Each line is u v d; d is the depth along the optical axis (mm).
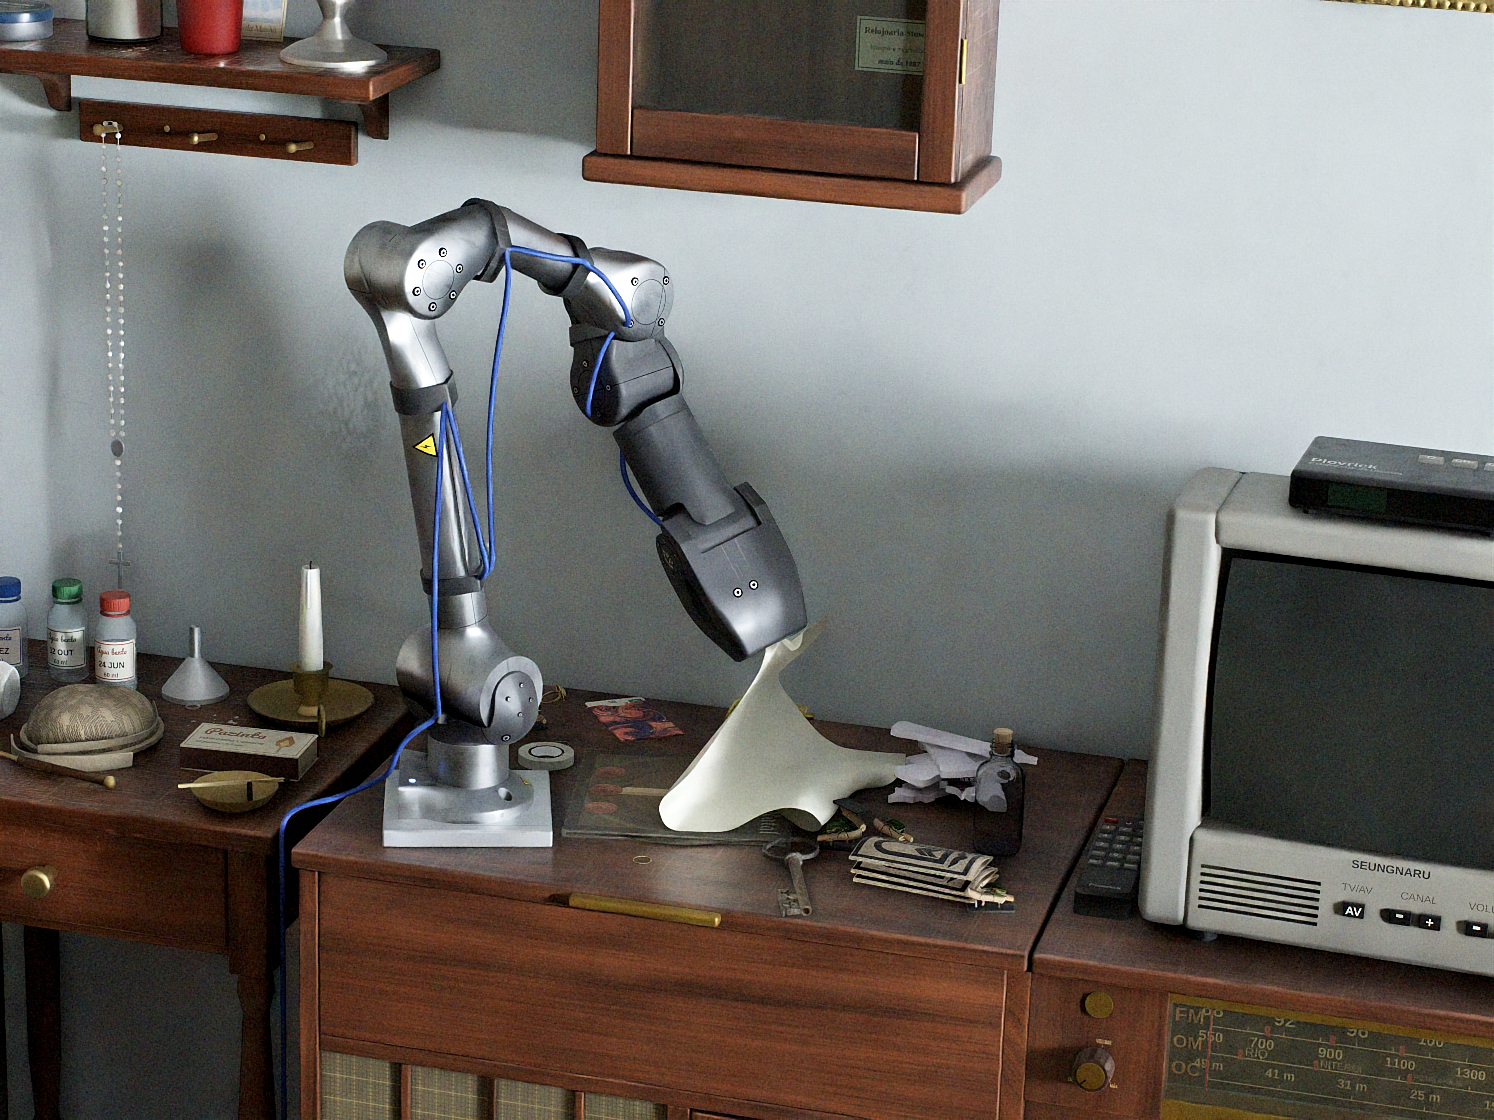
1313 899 2635
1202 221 2918
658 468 2845
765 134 2842
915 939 2679
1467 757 2561
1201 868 2653
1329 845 2625
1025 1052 2690
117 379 3225
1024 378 2997
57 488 3274
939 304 2998
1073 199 2941
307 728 3109
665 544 2850
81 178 3177
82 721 3019
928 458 3040
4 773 2985
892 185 2823
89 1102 3462
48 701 3055
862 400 3041
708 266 3043
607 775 2957
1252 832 2644
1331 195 2883
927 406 3027
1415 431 2921
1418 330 2896
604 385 2844
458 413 3145
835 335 3031
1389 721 2572
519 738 2812
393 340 2700
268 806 2935
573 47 3018
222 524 3240
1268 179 2893
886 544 3073
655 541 3130
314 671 3118
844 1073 2734
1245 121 2884
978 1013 2689
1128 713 3059
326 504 3206
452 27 3042
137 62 2949
